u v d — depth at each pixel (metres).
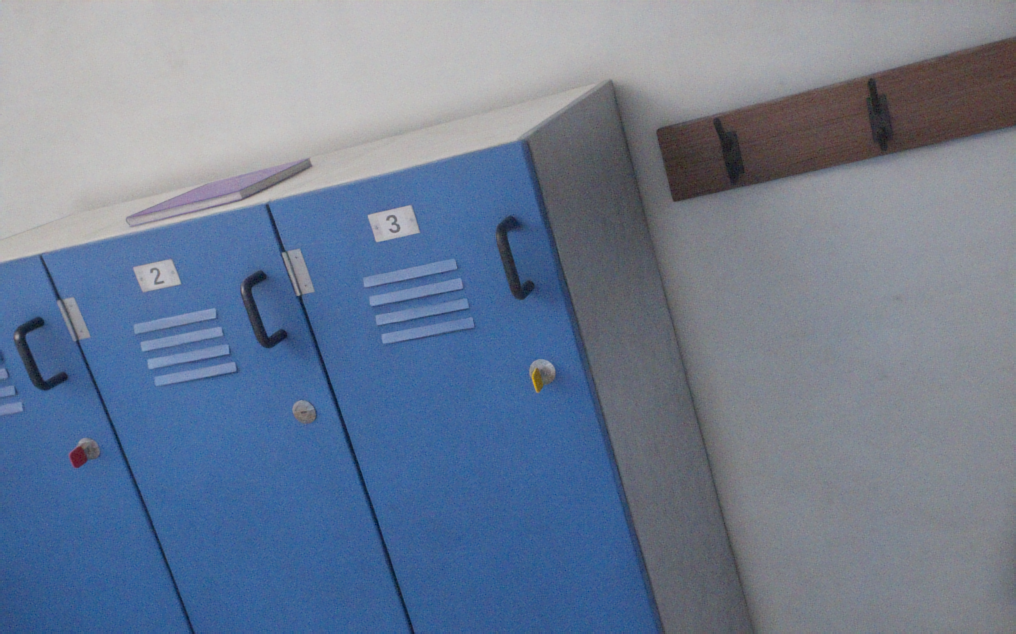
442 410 1.214
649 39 1.452
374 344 1.211
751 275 1.517
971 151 1.389
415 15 1.533
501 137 1.154
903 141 1.388
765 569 1.660
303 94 1.621
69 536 1.430
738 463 1.615
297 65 1.609
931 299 1.460
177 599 1.416
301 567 1.343
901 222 1.439
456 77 1.545
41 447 1.395
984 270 1.430
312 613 1.362
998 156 1.382
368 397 1.236
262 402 1.280
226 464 1.324
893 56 1.378
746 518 1.641
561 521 1.217
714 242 1.516
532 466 1.205
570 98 1.357
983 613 1.584
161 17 1.646
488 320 1.161
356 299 1.199
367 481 1.275
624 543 1.203
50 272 1.303
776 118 1.421
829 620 1.657
